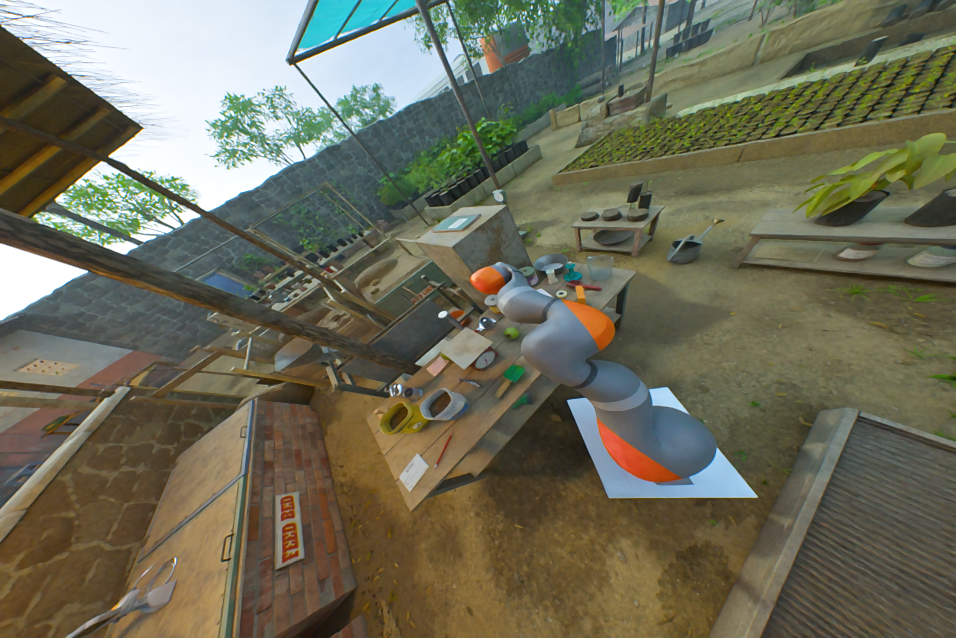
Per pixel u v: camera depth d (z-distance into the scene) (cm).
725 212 207.2
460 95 211.5
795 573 74.0
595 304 108.5
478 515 126.5
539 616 95.1
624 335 165.0
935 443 79.5
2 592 107.2
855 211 112.8
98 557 130.3
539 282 135.9
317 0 209.5
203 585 103.1
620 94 407.9
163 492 163.9
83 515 140.2
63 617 110.3
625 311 177.8
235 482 139.8
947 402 91.7
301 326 79.3
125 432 189.9
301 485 158.2
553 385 133.4
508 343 113.2
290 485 153.9
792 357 120.0
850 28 352.5
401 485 86.3
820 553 73.4
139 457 181.0
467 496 134.7
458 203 482.1
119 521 146.6
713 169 258.3
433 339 140.9
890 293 121.1
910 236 104.9
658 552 94.2
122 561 133.6
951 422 88.3
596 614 90.0
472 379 106.8
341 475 177.0
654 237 221.1
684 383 130.7
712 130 277.3
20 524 125.3
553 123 710.5
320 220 620.5
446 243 121.8
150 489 168.1
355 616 117.8
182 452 186.5
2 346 415.0
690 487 66.7
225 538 111.9
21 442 466.1
